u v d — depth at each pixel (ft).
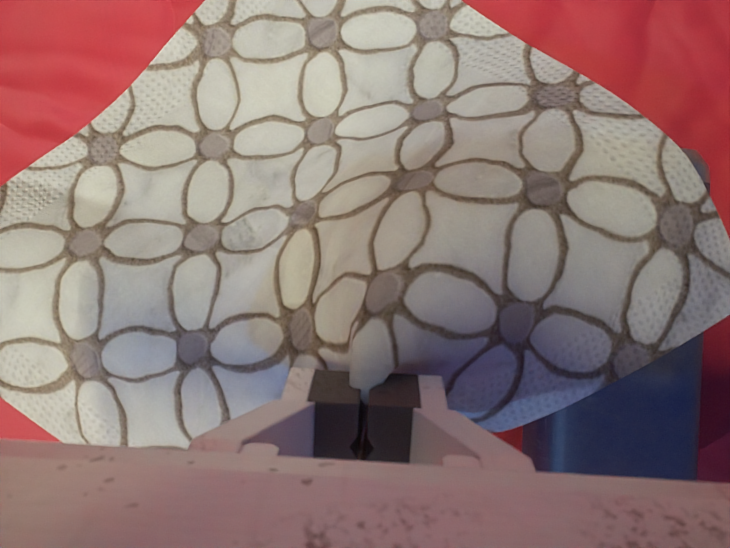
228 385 0.543
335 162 0.605
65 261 0.603
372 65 0.657
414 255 0.454
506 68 0.609
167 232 0.614
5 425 0.704
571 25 0.648
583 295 0.487
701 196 0.510
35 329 0.595
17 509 0.236
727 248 0.514
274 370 0.518
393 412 0.388
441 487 0.259
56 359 0.595
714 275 0.513
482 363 0.464
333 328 0.472
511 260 0.469
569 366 0.492
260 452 0.324
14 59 0.696
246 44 0.671
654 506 0.253
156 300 0.584
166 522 0.233
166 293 0.584
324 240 0.525
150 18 0.683
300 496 0.250
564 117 0.549
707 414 0.643
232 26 0.672
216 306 0.565
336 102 0.653
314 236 0.539
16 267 0.603
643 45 0.642
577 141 0.529
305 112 0.656
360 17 0.661
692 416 0.520
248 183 0.632
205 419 0.554
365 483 0.260
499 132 0.552
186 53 0.676
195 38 0.675
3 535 0.223
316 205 0.567
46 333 0.593
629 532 0.238
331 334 0.473
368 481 0.261
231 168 0.646
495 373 0.472
